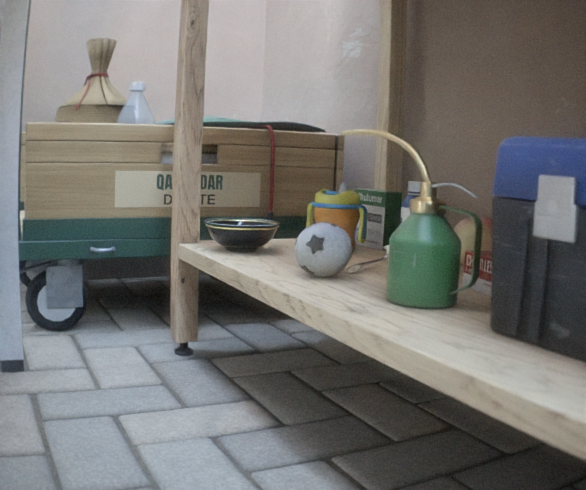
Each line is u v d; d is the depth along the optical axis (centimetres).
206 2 103.5
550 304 50.4
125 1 167.8
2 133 90.4
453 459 74.1
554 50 91.3
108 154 117.8
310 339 126.6
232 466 71.1
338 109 151.5
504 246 55.0
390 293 68.1
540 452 74.7
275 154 133.0
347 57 146.8
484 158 108.0
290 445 77.7
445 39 115.1
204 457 72.9
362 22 140.3
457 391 46.4
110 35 167.7
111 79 170.0
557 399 39.4
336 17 150.3
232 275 86.2
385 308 65.6
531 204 51.6
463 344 52.8
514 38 99.0
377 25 135.1
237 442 77.9
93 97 134.2
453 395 46.8
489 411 43.2
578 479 67.4
